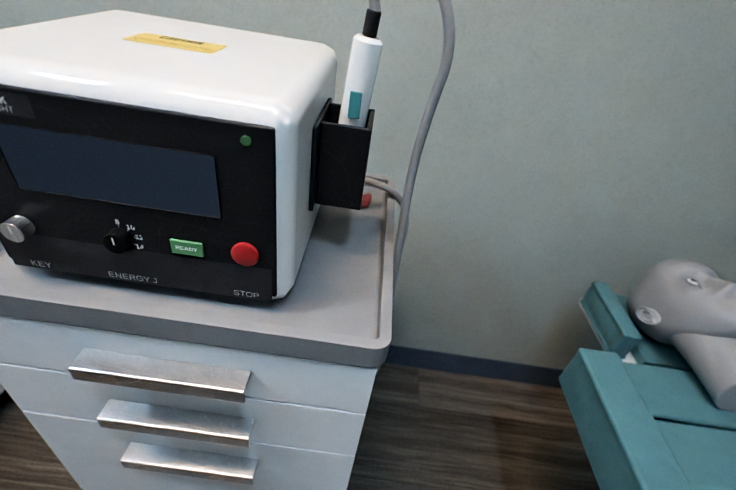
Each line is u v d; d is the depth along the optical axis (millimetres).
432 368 1387
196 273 438
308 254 574
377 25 415
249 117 332
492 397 1335
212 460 601
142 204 385
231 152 345
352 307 500
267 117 332
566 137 859
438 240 1052
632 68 767
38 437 1044
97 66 339
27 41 370
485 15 731
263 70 401
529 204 966
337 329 468
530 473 1145
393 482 1075
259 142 338
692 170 884
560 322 1207
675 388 745
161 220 397
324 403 500
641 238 1003
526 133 860
